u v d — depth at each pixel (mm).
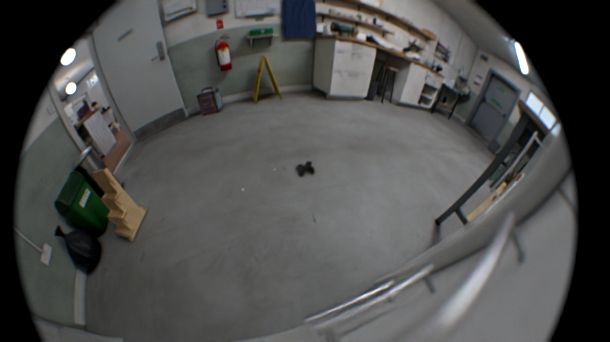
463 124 2443
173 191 938
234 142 1210
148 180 1022
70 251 362
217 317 566
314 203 875
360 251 730
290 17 950
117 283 570
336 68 1354
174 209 858
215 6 571
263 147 1154
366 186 949
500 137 1551
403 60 1345
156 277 631
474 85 1550
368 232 783
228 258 710
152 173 1067
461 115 2497
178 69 1124
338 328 254
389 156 1137
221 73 1429
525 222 68
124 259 658
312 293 634
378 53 1506
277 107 1610
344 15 917
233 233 778
